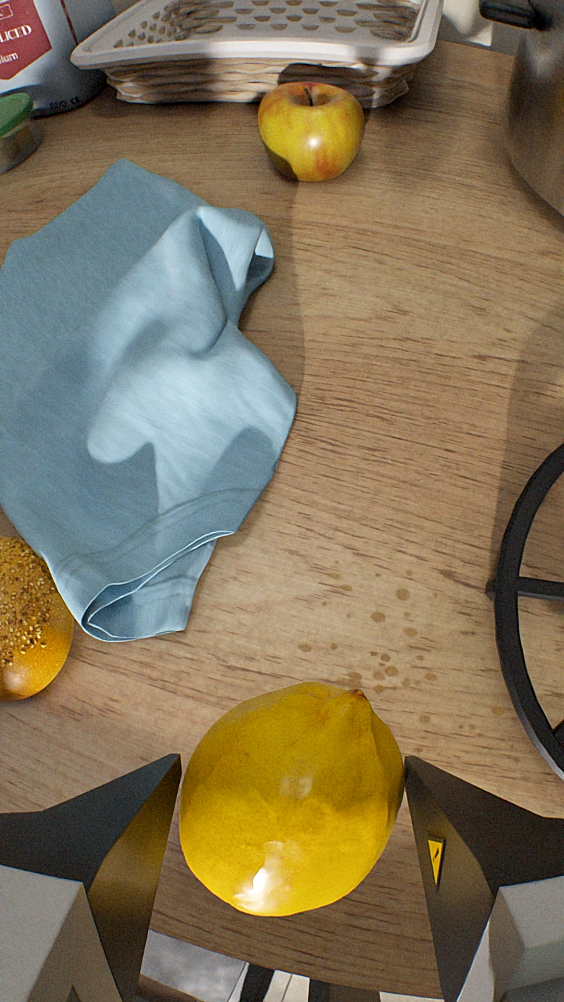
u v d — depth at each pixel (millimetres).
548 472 205
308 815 90
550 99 201
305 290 264
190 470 232
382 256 268
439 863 79
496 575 197
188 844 102
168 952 580
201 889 184
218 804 96
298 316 259
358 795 94
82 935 52
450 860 75
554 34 164
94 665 215
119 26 303
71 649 217
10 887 52
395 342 250
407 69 276
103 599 205
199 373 220
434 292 258
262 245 249
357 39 361
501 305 253
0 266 295
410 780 108
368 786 96
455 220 275
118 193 291
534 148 237
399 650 207
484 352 245
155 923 180
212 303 226
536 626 205
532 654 202
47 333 258
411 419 237
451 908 70
